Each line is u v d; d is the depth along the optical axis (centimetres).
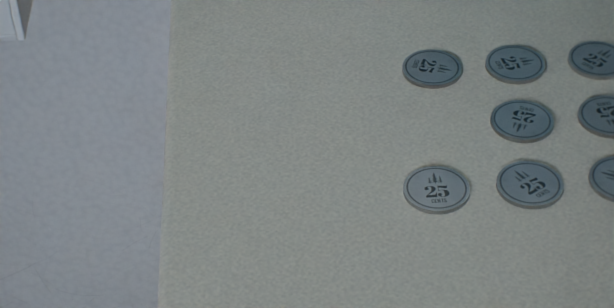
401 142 46.8
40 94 96.3
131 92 96.7
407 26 52.4
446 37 51.8
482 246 42.6
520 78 49.3
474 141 46.8
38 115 97.7
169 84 50.0
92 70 95.0
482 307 40.5
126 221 106.1
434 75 49.6
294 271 41.9
